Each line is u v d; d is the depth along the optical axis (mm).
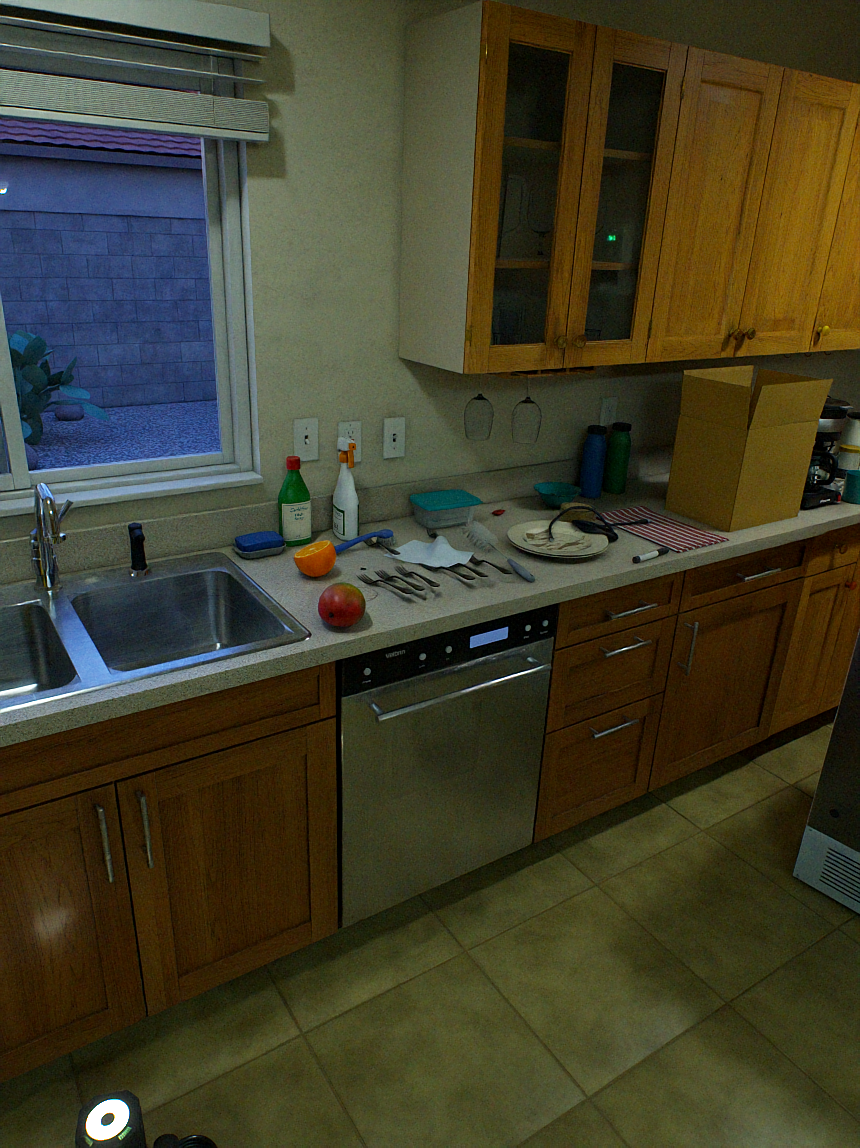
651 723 2415
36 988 1585
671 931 2167
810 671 2867
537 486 2562
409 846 2011
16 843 1449
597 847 2457
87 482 1949
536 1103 1721
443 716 1918
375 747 1833
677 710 2482
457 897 2250
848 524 2587
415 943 2098
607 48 1868
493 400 2446
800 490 2499
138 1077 1741
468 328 1935
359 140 1958
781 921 2214
